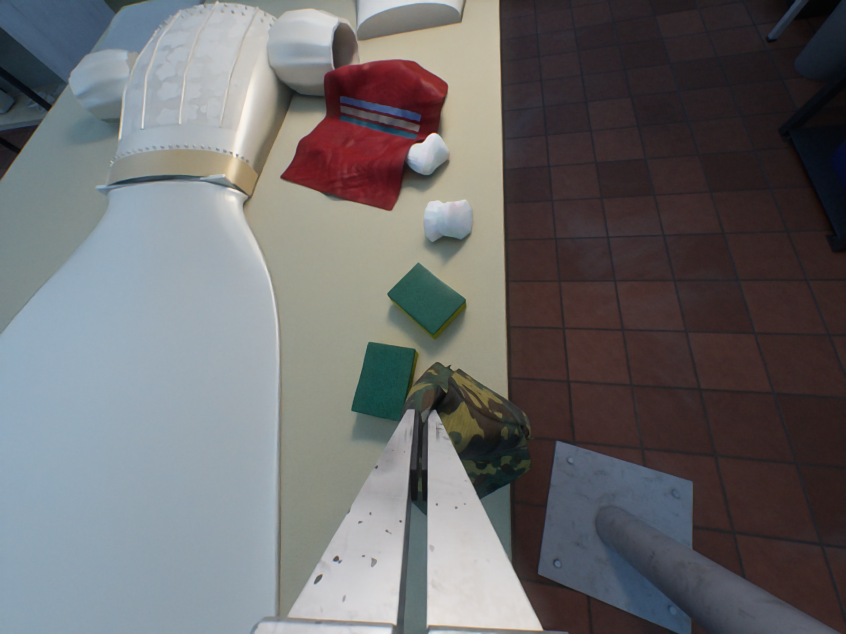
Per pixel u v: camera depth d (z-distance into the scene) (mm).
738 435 950
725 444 948
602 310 1161
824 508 856
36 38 1657
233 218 455
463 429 140
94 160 623
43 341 462
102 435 385
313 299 403
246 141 487
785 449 917
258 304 412
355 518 75
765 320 1048
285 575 296
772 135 1285
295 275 423
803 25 1456
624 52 1609
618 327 1129
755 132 1305
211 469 343
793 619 399
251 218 479
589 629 859
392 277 393
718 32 1538
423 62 536
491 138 445
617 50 1623
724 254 1150
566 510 954
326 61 483
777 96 1346
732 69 1442
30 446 399
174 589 307
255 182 499
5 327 495
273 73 526
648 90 1491
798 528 852
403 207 430
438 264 387
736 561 852
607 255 1234
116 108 599
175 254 453
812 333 1009
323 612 56
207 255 446
